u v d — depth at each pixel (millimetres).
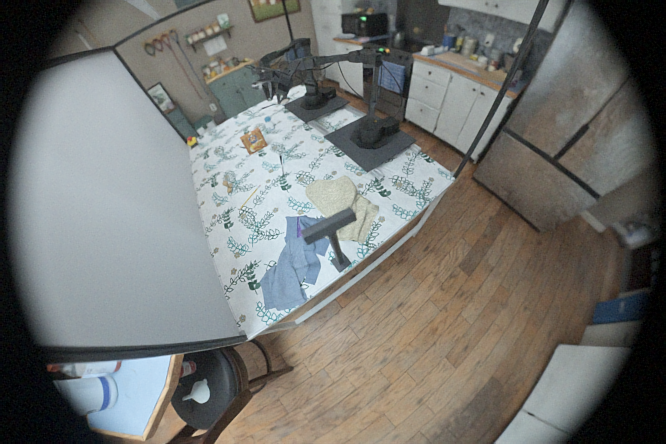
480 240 1398
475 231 1446
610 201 1002
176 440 386
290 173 956
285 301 619
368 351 1105
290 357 1126
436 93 1625
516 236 1357
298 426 868
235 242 780
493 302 1131
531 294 1091
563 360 662
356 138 978
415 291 1277
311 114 1176
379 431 813
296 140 1098
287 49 832
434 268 1344
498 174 1381
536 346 890
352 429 838
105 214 315
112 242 303
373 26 1829
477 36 1306
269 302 633
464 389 869
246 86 2217
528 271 1186
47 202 178
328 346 1149
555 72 641
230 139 1217
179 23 1437
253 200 892
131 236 372
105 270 254
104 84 463
